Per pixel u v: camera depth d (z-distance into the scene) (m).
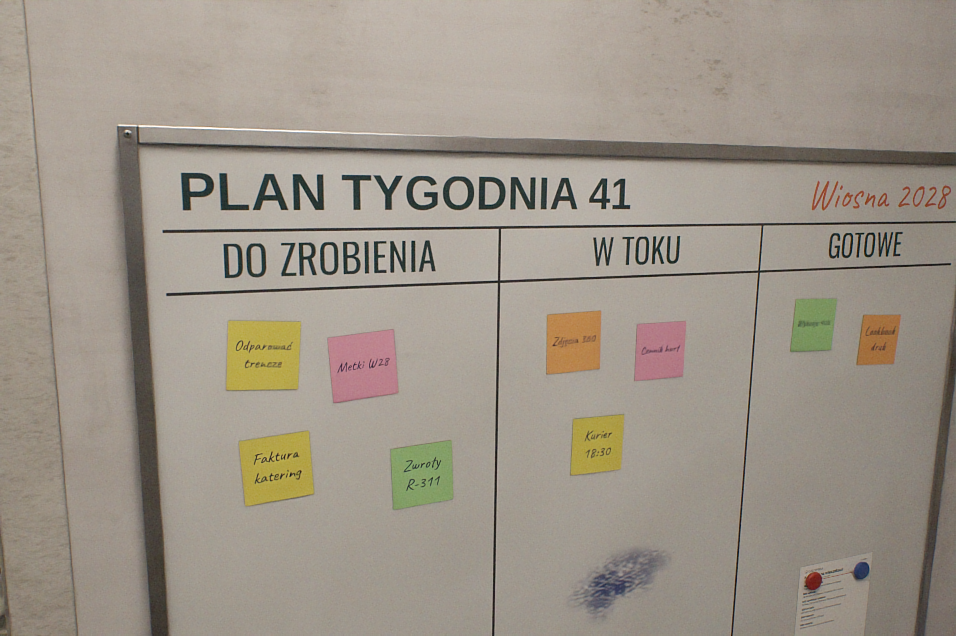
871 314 1.170
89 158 0.771
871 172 1.124
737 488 1.131
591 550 1.055
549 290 0.966
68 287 0.784
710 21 1.002
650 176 0.992
